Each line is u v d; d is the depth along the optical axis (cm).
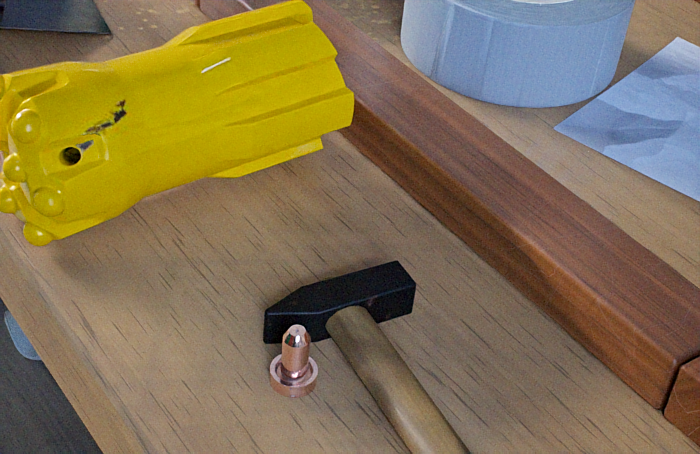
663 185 57.5
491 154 52.9
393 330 47.2
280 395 43.7
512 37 59.6
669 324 44.6
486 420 43.7
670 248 53.4
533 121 61.1
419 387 42.8
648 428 44.2
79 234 50.2
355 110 56.1
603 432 43.8
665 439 43.9
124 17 65.8
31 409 130.3
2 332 139.4
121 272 48.4
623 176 57.8
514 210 49.6
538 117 61.5
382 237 52.0
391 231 52.4
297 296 45.7
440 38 61.8
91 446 126.9
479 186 50.7
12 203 48.3
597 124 61.3
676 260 52.7
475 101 62.2
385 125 54.4
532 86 61.3
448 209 52.1
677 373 43.4
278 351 45.6
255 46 50.8
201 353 45.1
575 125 61.0
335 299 45.7
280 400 43.5
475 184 50.8
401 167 54.3
